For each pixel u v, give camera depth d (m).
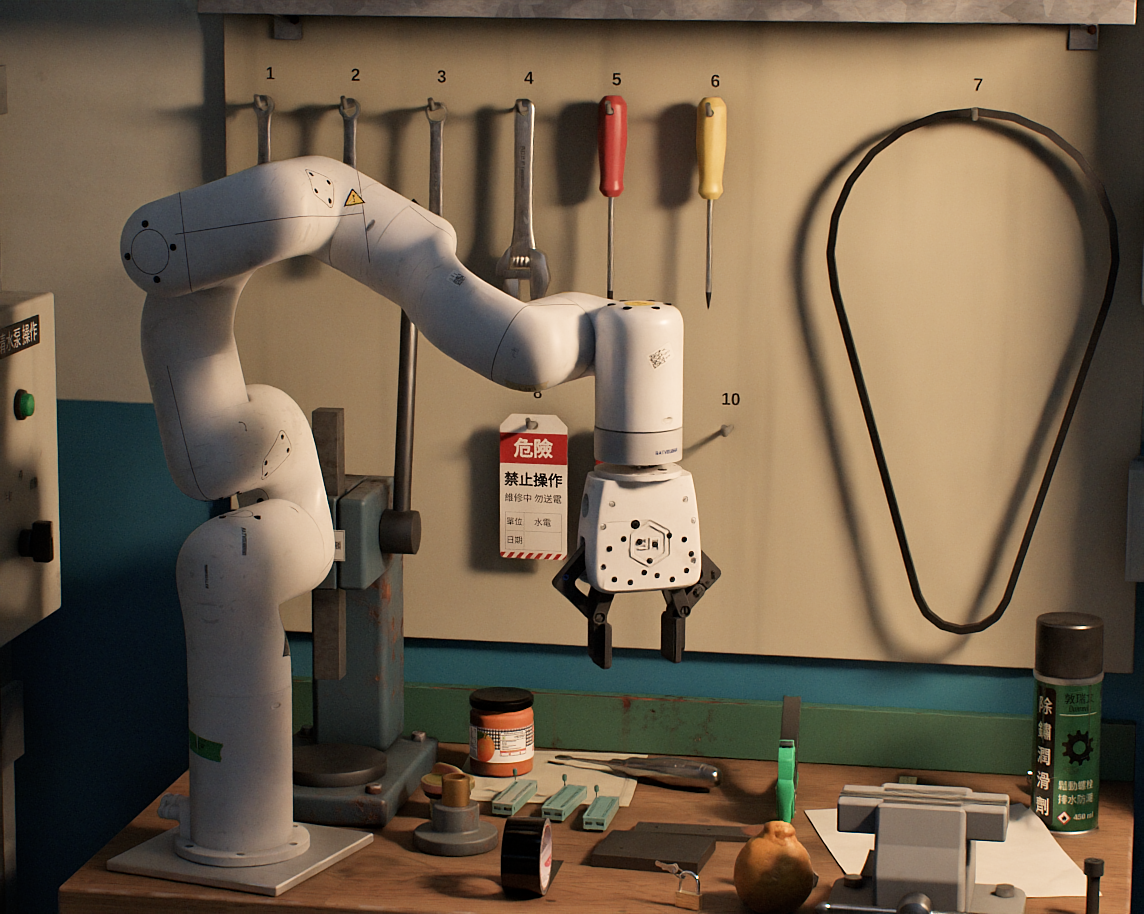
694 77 3.195
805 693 3.298
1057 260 3.160
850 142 3.178
